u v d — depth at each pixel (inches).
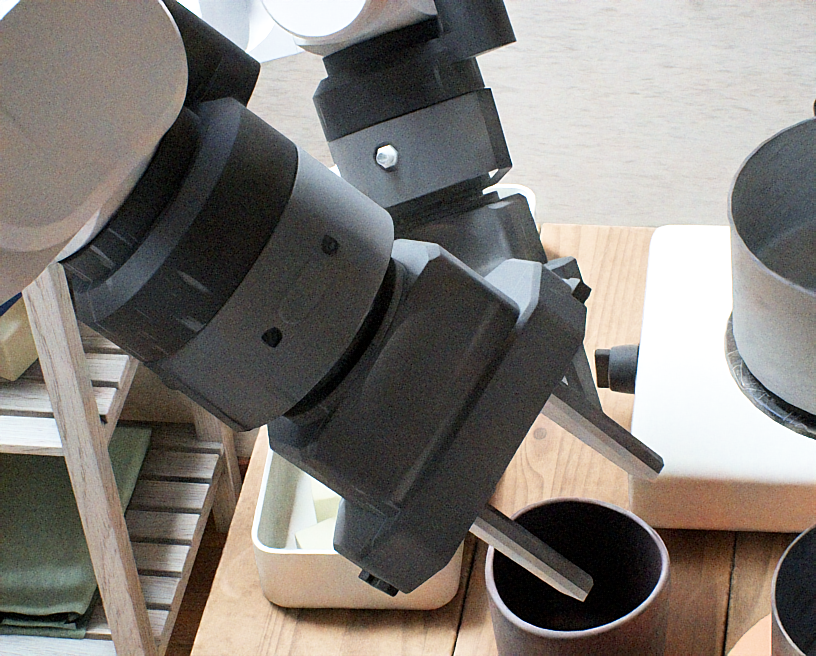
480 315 32.36
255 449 59.14
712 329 57.17
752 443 54.31
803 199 57.36
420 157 48.52
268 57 51.74
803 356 53.07
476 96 49.24
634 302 61.78
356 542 32.74
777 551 55.15
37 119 28.16
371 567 32.57
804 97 86.96
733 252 54.05
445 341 32.20
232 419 31.92
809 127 56.12
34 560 96.48
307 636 54.58
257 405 31.29
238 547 56.79
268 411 31.33
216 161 30.25
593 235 63.86
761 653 48.09
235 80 31.99
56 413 83.68
